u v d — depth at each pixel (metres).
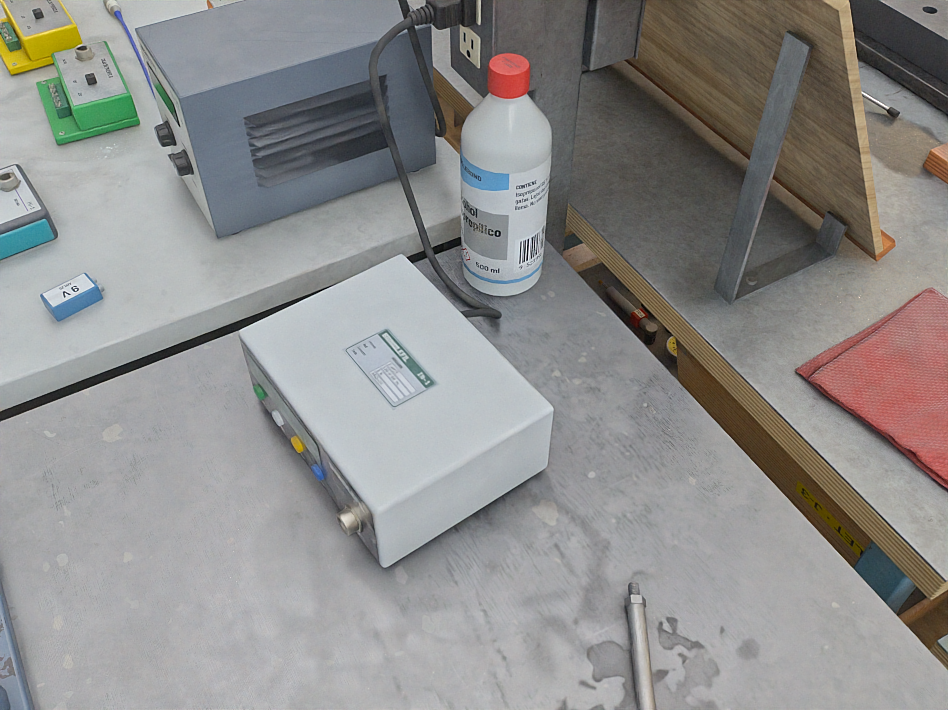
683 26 0.835
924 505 0.692
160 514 0.683
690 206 0.920
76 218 0.918
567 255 2.134
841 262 0.867
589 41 0.785
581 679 0.603
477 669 0.607
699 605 0.638
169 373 0.773
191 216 0.921
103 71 1.017
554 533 0.675
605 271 1.786
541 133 0.723
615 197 0.928
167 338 0.838
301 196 0.904
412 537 0.641
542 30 0.743
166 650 0.615
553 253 0.873
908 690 0.599
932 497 0.697
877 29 1.114
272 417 0.743
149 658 0.611
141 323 0.825
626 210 0.915
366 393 0.655
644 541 0.671
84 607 0.635
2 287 0.854
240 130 0.819
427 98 0.903
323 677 0.603
